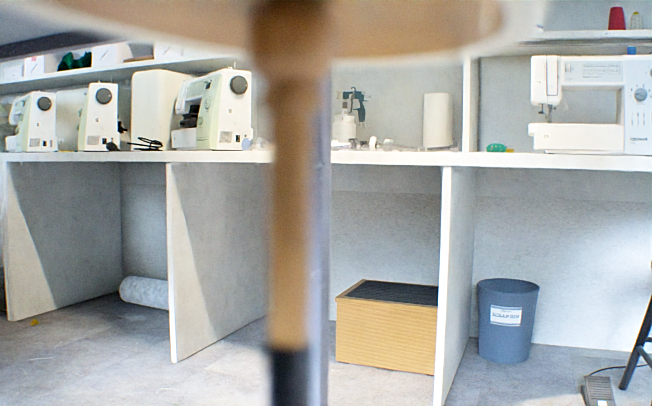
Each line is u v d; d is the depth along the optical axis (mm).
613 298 1865
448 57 365
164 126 2019
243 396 1514
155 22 279
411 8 254
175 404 1439
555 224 1930
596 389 1427
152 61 2193
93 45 971
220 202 1976
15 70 2577
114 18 268
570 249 1915
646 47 1641
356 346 1778
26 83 2618
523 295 1738
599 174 1839
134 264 2700
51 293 2261
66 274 2345
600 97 1820
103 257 2575
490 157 1316
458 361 1751
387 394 1548
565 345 1941
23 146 2187
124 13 259
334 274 2279
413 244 2141
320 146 788
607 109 1814
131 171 2637
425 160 1378
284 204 252
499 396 1520
